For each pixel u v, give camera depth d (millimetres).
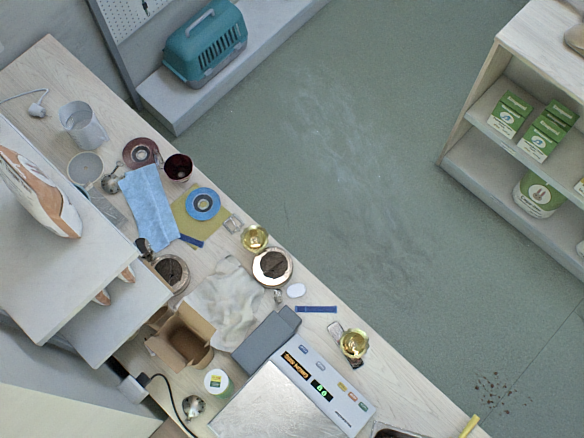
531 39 2108
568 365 2735
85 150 2200
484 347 2762
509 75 2597
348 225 2951
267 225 2952
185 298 2009
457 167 2923
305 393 1829
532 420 2660
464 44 3277
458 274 2871
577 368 2730
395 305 2825
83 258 1196
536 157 2475
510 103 2374
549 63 2077
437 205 2982
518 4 3359
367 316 2809
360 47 3274
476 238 2927
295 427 1784
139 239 1971
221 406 1914
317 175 3036
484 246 2914
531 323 2796
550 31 2118
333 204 2986
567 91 2056
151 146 2190
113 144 2207
